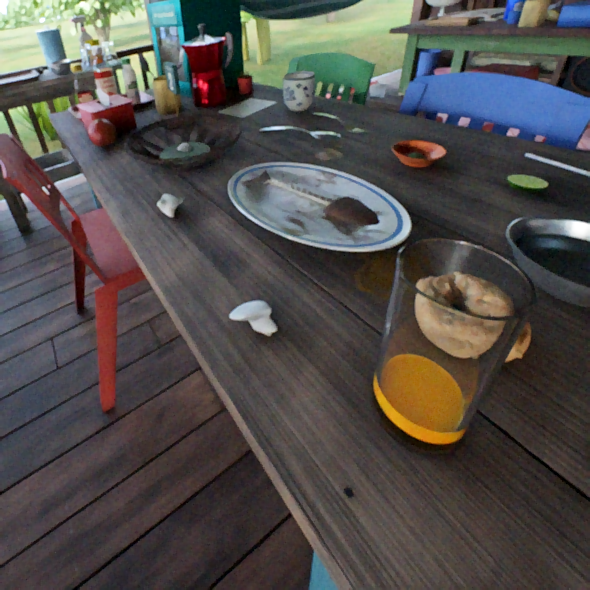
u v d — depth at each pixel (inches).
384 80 140.94
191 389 40.25
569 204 17.35
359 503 8.62
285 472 9.36
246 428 10.52
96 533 30.23
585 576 7.18
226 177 24.65
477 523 8.05
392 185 20.98
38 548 29.87
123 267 35.81
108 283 34.47
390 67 157.88
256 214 18.81
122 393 40.90
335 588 14.21
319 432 10.08
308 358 12.09
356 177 22.34
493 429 9.59
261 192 21.69
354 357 11.91
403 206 19.01
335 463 9.39
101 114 34.18
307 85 33.28
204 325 13.86
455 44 67.25
